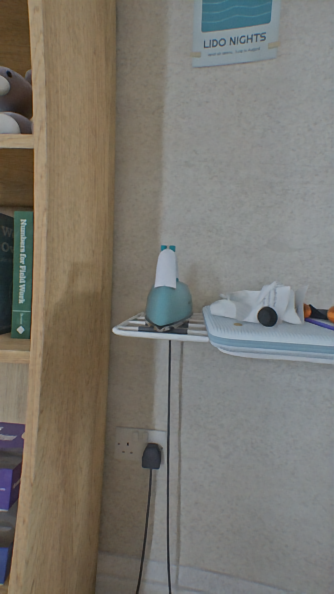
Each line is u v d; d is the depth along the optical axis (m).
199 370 0.670
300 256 0.640
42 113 0.371
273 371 0.650
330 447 0.637
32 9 0.370
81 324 0.498
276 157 0.644
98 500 0.654
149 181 0.681
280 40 0.640
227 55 0.654
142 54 0.679
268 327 0.327
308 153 0.636
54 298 0.400
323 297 0.635
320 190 0.634
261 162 0.648
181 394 0.676
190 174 0.668
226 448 0.665
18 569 0.380
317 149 0.634
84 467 0.553
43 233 0.373
